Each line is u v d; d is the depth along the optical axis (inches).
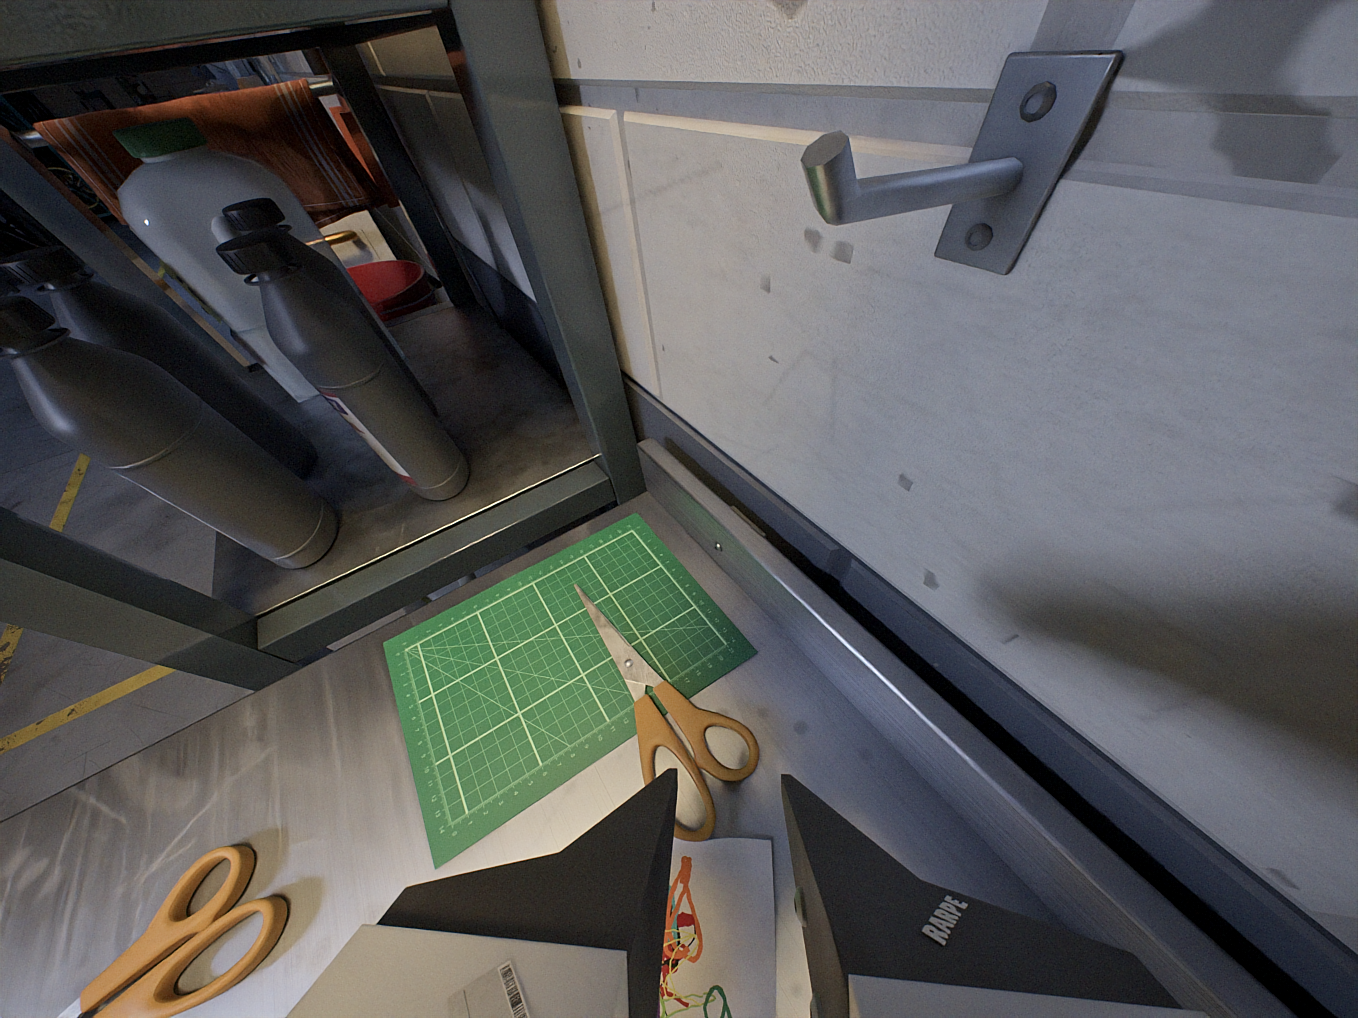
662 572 14.52
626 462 17.86
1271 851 5.56
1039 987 2.06
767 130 6.13
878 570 9.33
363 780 11.39
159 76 262.71
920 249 5.20
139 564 64.90
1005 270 4.53
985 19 3.77
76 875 10.65
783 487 10.75
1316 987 6.03
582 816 10.39
